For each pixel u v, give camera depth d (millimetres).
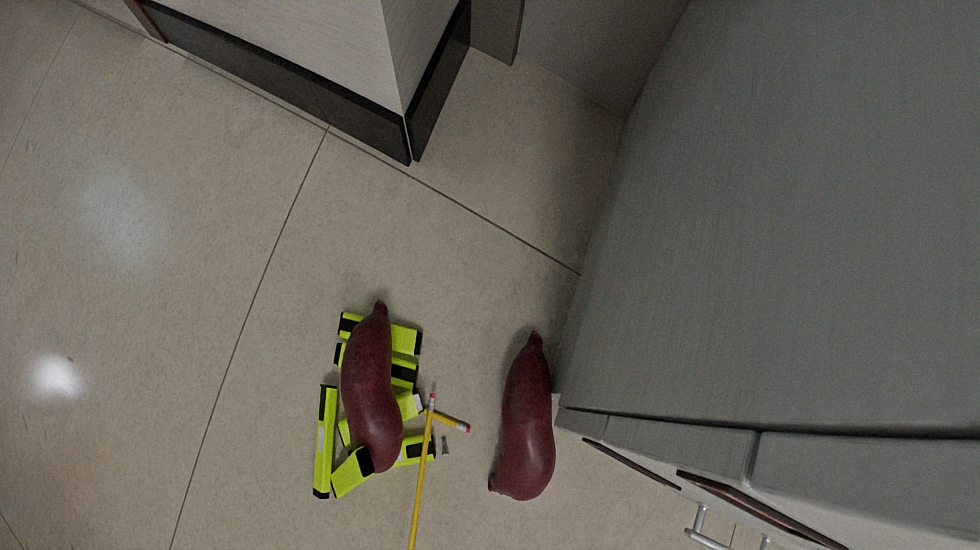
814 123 132
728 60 241
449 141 588
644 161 398
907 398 67
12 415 473
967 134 61
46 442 471
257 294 536
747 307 150
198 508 477
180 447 490
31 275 521
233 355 519
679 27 404
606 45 517
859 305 90
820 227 116
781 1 179
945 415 55
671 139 326
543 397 457
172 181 562
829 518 90
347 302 539
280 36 452
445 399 522
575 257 563
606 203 543
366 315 537
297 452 500
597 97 609
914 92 81
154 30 577
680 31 395
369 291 543
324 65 466
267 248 548
